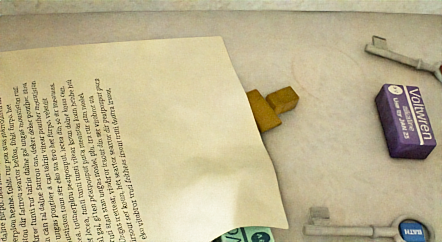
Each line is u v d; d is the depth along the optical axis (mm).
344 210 355
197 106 376
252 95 382
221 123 371
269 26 432
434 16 483
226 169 334
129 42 394
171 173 344
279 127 381
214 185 324
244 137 366
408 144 372
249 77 400
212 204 319
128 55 388
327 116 394
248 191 326
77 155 339
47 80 363
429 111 417
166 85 380
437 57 453
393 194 369
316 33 438
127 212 325
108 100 365
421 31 467
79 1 397
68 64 373
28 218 310
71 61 375
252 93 383
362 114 402
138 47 393
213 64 398
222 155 352
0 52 368
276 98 380
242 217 314
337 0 450
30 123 344
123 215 323
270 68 408
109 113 360
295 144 376
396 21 467
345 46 437
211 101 380
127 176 338
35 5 390
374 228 342
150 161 347
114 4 406
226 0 427
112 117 359
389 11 472
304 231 333
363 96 411
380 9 468
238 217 314
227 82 389
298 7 447
